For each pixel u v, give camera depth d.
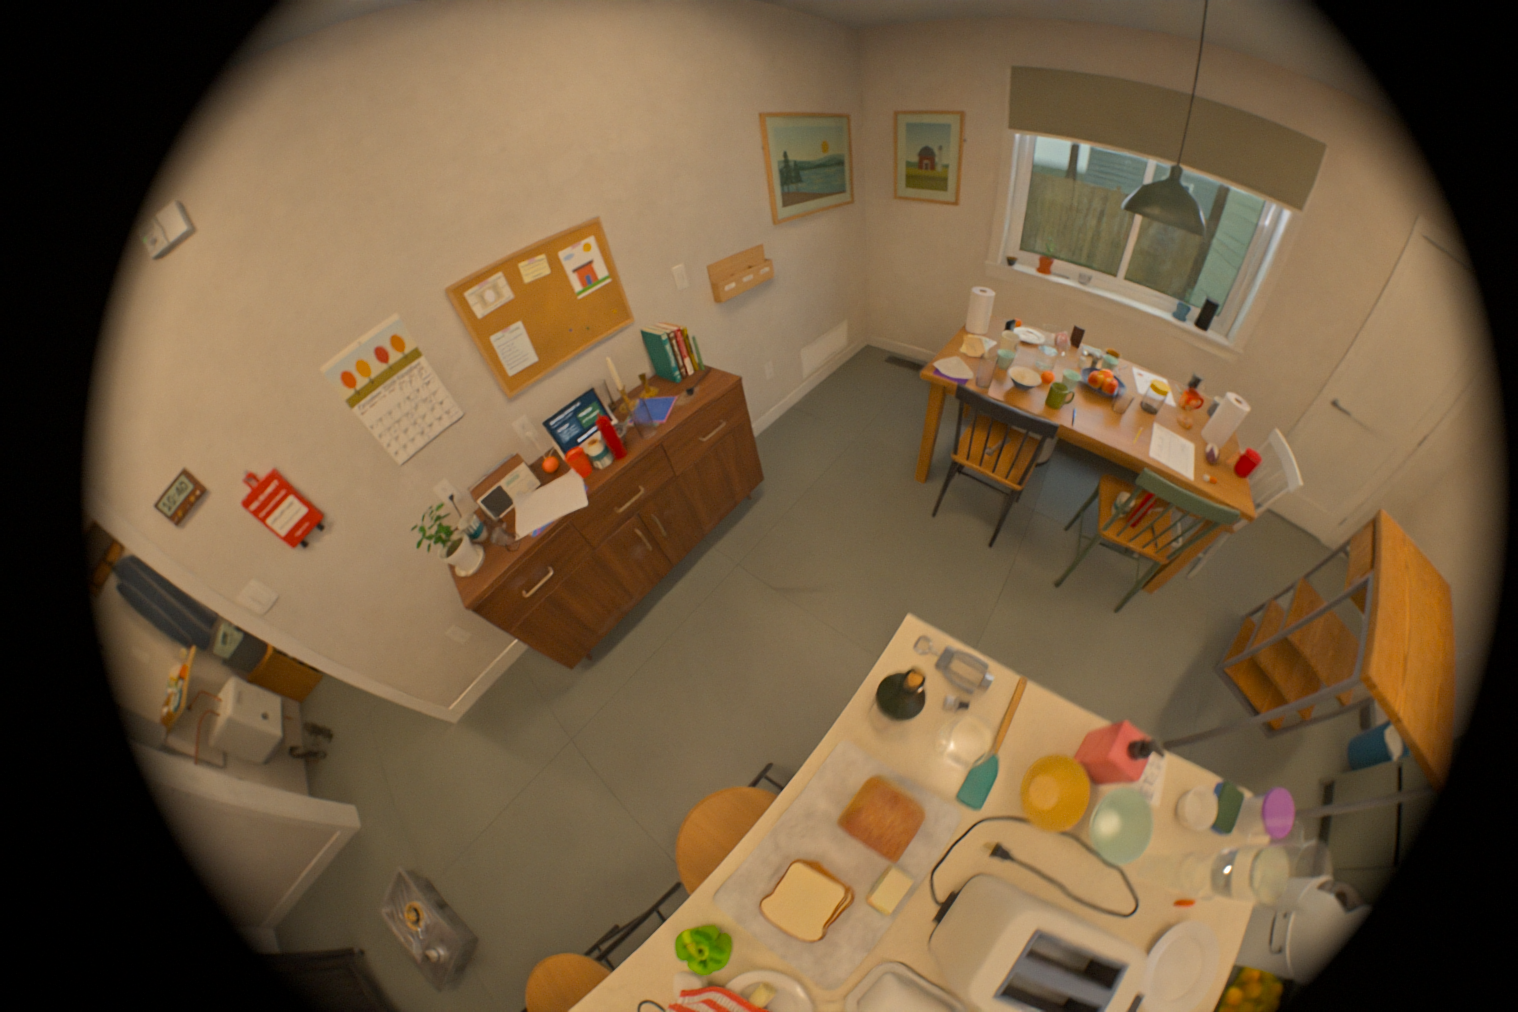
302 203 0.405
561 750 1.350
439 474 1.095
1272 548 1.477
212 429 0.386
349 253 0.582
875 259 2.710
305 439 0.655
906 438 2.456
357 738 1.252
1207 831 0.341
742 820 0.718
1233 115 0.687
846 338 3.017
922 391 2.787
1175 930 0.239
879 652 1.578
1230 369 1.483
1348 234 0.579
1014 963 0.228
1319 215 0.658
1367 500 1.003
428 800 1.108
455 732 1.365
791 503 2.189
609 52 0.812
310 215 0.439
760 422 2.581
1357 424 0.944
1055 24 0.934
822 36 1.355
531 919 0.830
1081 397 1.452
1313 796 0.588
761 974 0.337
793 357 2.580
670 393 1.606
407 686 1.153
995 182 1.796
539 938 0.779
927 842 0.469
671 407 1.518
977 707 0.619
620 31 0.781
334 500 0.782
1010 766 0.536
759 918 0.408
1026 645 1.493
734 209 1.636
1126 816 0.407
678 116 1.160
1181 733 1.057
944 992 0.293
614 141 1.045
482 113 0.666
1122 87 0.961
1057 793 0.476
